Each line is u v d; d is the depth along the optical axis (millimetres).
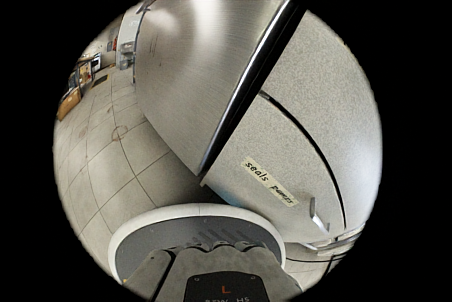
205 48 87
